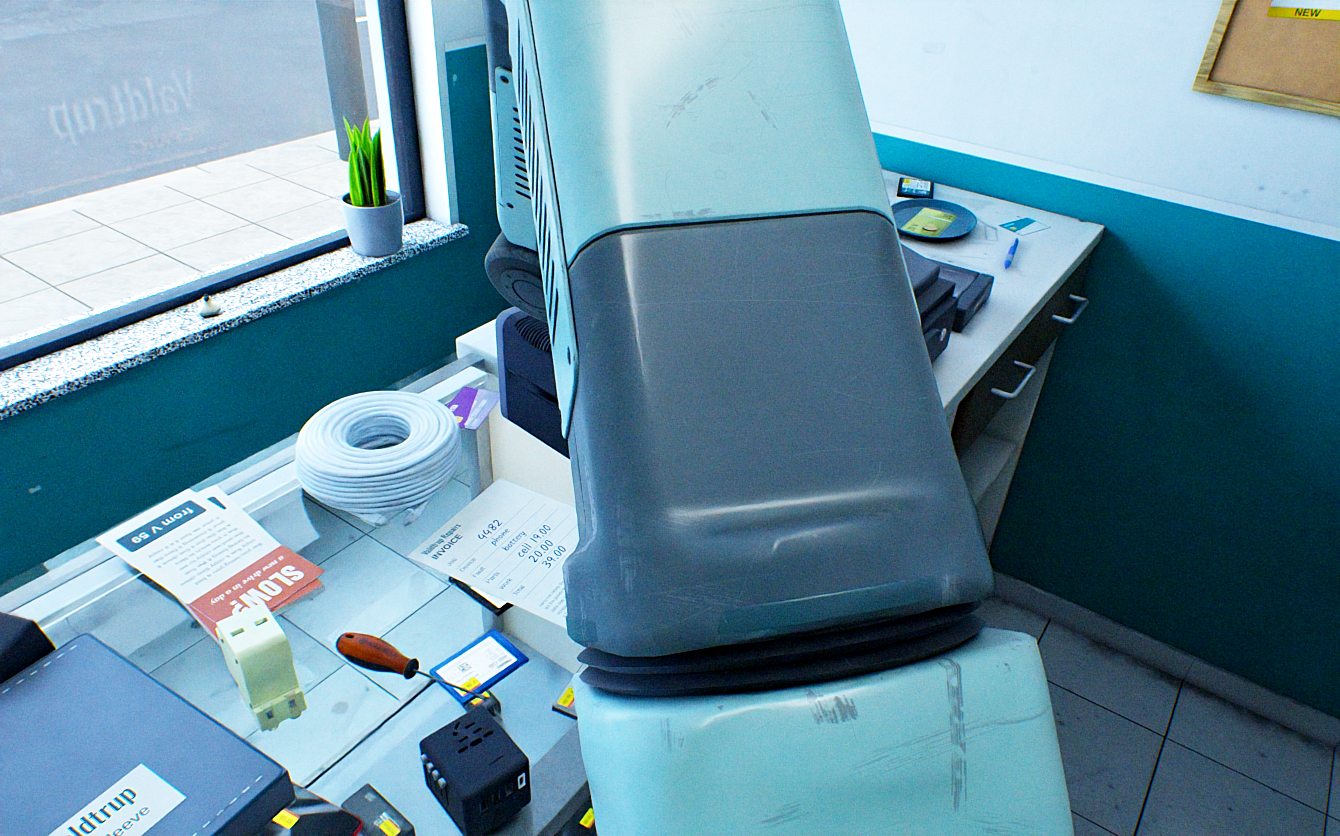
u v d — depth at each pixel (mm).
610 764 172
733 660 164
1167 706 2024
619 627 170
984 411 1451
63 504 1924
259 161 4532
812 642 165
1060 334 1909
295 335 2254
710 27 203
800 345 185
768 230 191
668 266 185
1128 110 1660
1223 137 1596
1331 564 1803
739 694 165
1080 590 2147
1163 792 1842
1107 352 1870
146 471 2055
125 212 3927
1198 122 1607
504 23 382
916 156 1918
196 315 2051
